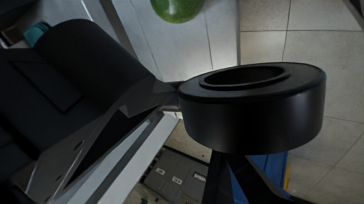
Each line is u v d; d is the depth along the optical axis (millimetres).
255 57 1075
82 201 390
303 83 61
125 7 315
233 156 78
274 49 969
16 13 375
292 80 67
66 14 349
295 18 795
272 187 55
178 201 2438
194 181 2604
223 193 72
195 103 75
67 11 339
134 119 72
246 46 1057
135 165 476
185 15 172
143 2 284
